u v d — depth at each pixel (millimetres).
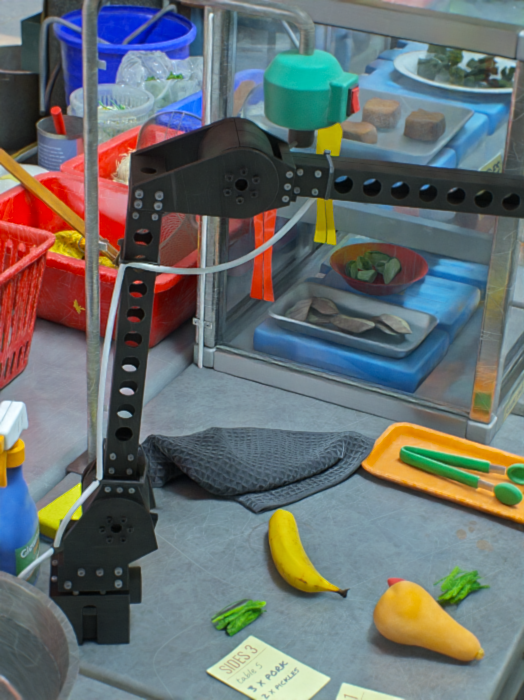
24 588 1385
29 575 1637
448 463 1908
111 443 1493
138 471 1524
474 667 1582
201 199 1348
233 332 2149
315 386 2046
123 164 2520
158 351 2153
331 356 2061
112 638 1582
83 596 1551
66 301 2166
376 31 1785
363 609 1658
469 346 2168
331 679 1555
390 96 2115
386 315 2110
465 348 2162
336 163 1382
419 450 1915
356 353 2055
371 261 2278
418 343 2036
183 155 1406
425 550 1760
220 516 1801
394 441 1962
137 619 1625
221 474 1816
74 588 1547
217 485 1816
